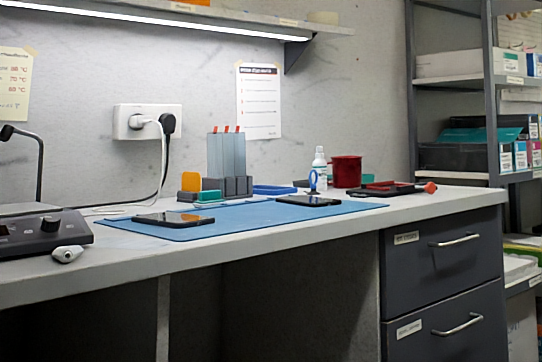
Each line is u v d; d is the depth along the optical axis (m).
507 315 1.894
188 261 0.785
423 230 1.188
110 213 1.110
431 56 2.066
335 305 1.169
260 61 1.644
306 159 1.726
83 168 1.264
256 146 1.601
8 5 1.193
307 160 1.729
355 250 1.145
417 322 1.141
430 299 1.179
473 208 1.294
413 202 1.201
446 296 1.219
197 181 1.280
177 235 0.865
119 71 1.346
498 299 1.360
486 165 1.882
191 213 1.093
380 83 2.007
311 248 1.232
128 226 0.958
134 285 0.837
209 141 1.356
